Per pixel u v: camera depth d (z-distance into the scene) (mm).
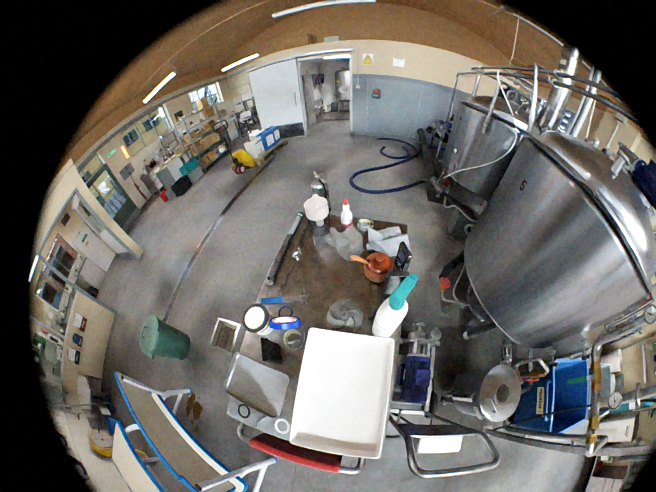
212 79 2135
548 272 529
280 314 594
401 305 395
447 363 1332
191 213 2193
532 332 757
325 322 586
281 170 2526
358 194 2158
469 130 1106
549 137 318
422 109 2435
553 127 547
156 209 2533
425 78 1739
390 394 497
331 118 4262
